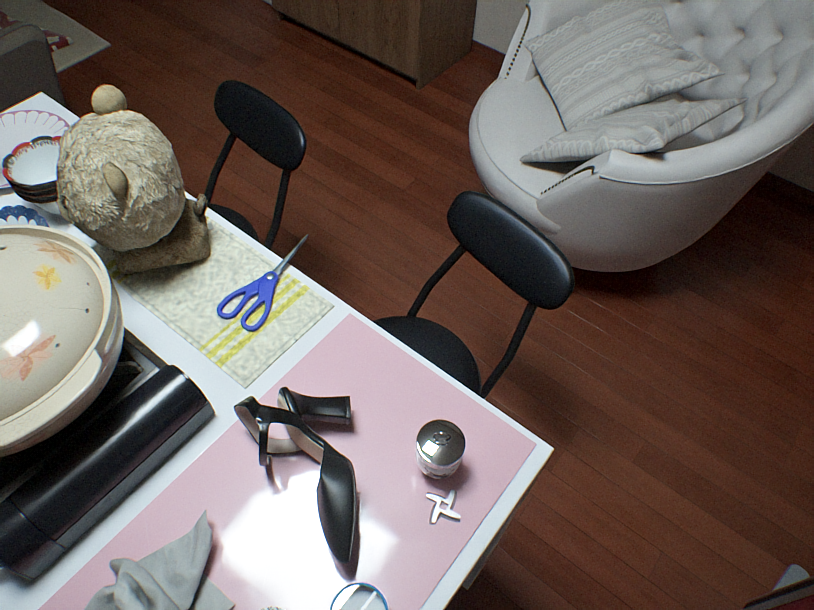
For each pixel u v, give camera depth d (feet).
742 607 4.411
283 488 2.523
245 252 3.255
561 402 5.339
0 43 5.716
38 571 2.272
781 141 4.182
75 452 2.320
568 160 4.907
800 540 4.696
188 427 2.576
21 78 6.128
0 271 2.241
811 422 5.282
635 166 4.282
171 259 3.076
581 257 5.315
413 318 4.081
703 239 6.506
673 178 4.255
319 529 2.430
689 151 4.249
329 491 2.221
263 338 2.942
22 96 6.307
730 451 5.109
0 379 2.044
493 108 5.655
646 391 5.422
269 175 6.927
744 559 4.605
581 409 5.304
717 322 5.878
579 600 4.413
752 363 5.617
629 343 5.714
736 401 5.384
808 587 3.627
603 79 5.188
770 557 4.618
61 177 2.620
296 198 6.724
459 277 6.128
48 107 3.947
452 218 3.760
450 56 8.082
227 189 6.781
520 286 3.539
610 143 4.458
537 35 5.706
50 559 2.292
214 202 6.659
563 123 5.534
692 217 4.693
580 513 4.779
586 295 6.032
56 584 2.299
